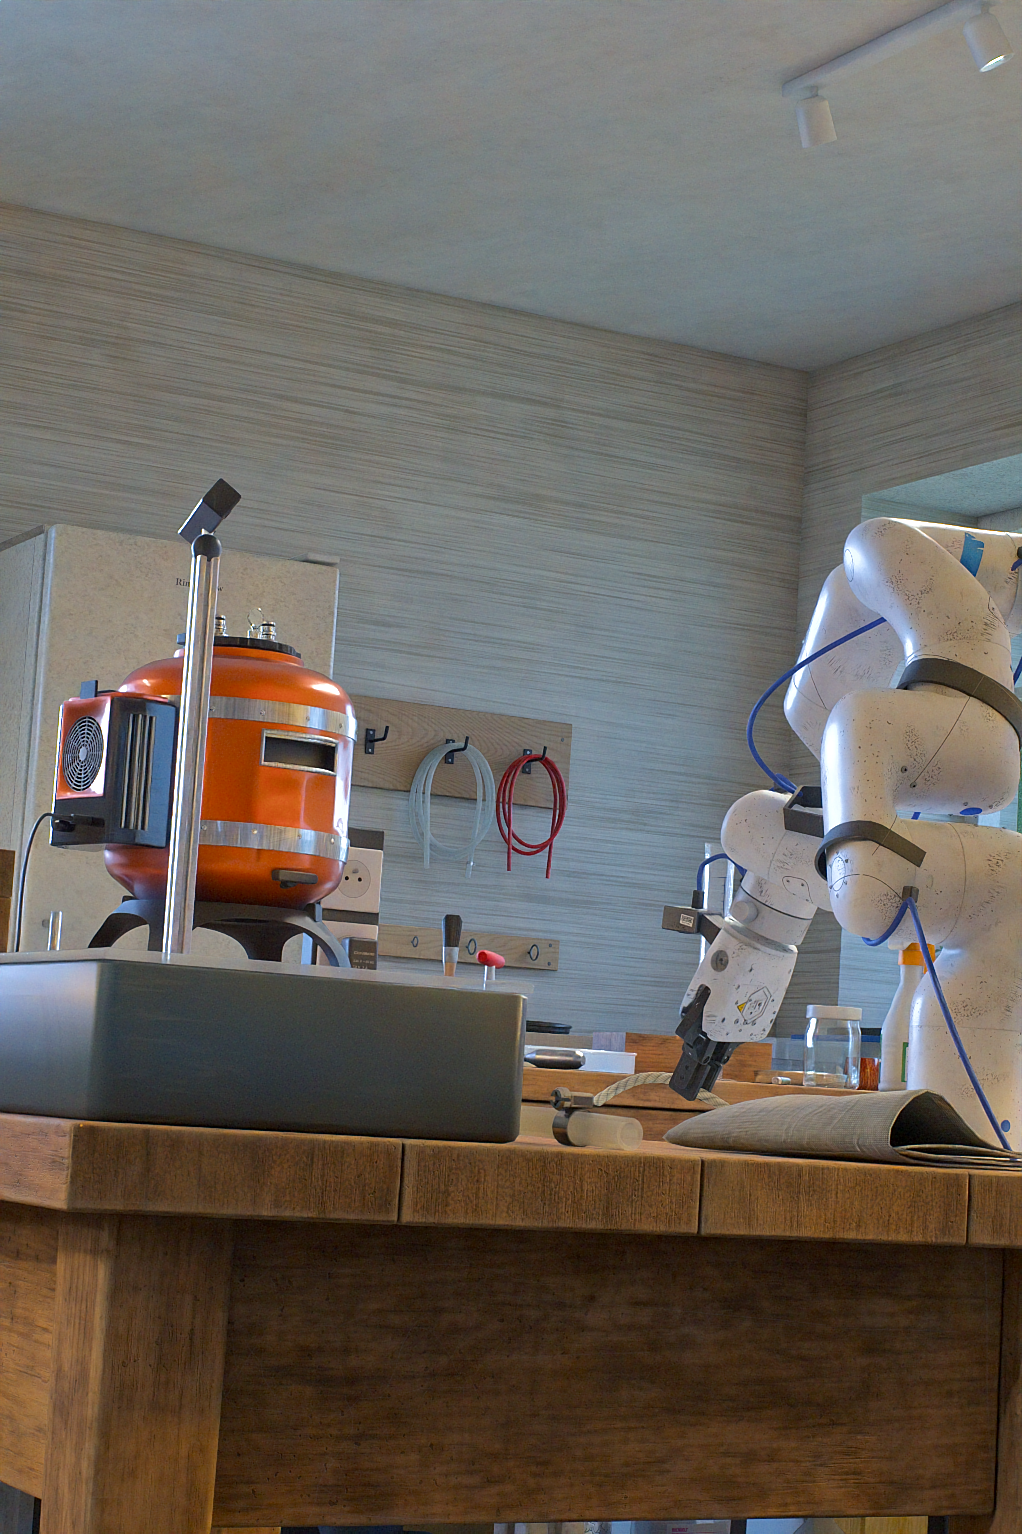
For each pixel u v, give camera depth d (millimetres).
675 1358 1109
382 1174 1012
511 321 6692
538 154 5599
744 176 5654
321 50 5112
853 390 6911
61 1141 965
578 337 6776
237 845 3267
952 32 4846
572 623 6710
